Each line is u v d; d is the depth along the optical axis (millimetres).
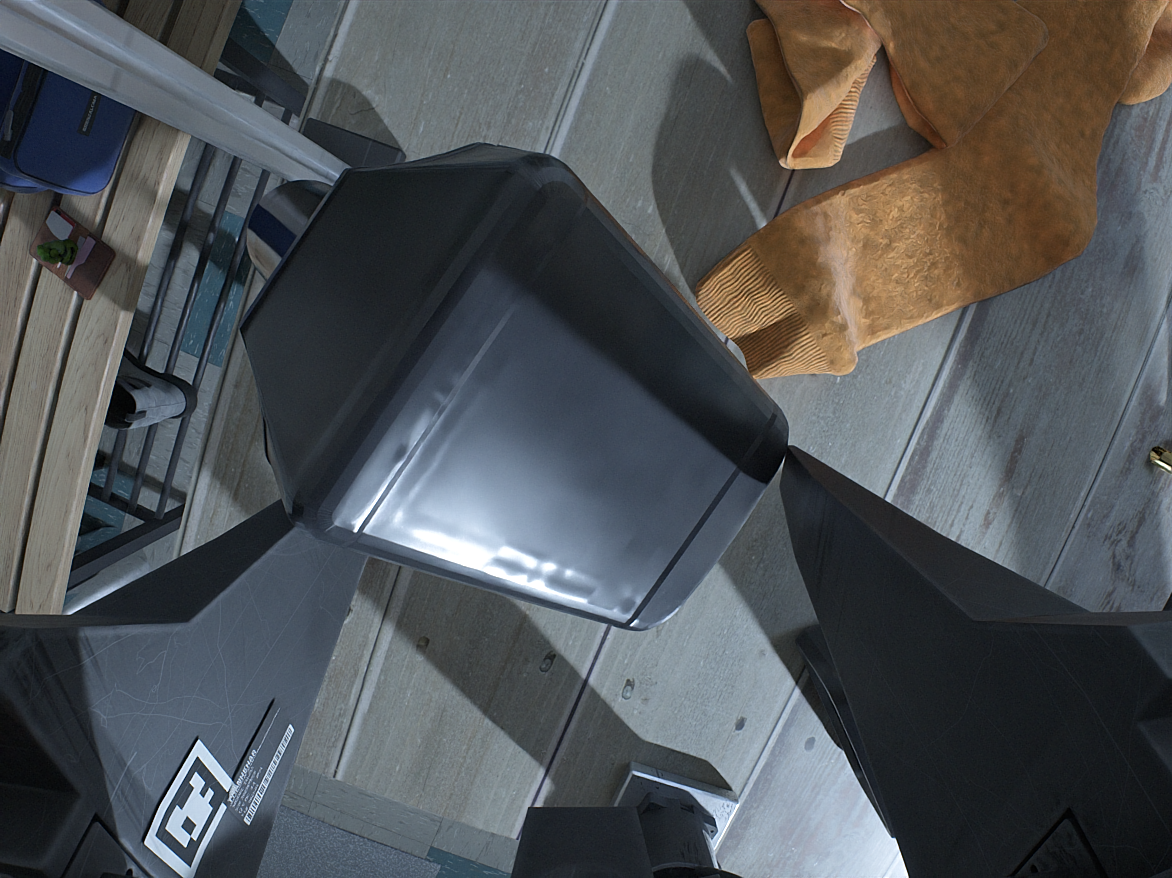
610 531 101
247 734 83
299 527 69
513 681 414
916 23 335
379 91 361
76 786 54
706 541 120
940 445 393
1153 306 380
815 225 350
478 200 69
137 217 806
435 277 68
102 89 166
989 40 336
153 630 65
